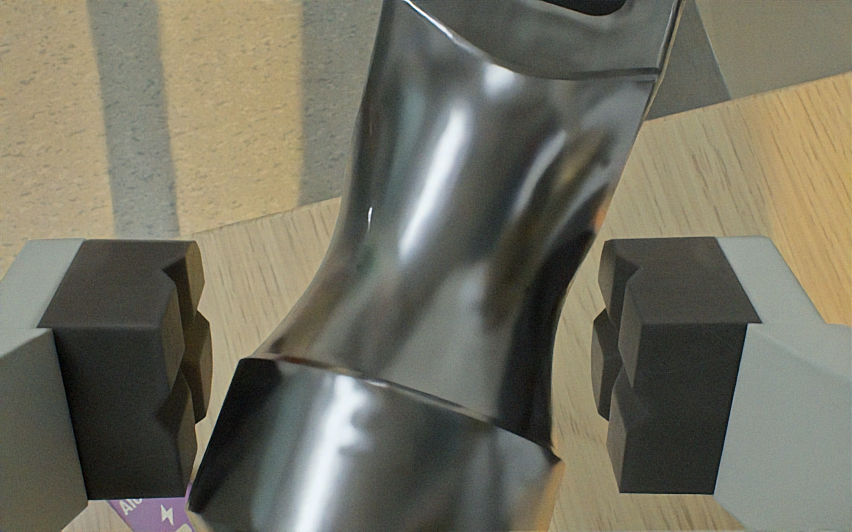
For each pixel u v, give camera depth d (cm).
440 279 8.4
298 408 7.9
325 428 7.7
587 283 42.2
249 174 121.5
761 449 8.3
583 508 40.1
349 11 127.1
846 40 78.1
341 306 8.4
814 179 43.7
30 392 7.9
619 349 8.9
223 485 8.0
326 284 8.7
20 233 118.7
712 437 8.7
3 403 7.7
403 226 8.6
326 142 122.9
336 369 7.9
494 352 8.3
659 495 40.3
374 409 7.7
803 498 8.0
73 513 8.7
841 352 7.7
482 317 8.3
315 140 122.9
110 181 120.7
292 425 7.8
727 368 8.3
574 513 40.0
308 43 125.8
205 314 41.3
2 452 7.8
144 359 8.2
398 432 7.7
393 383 7.8
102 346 8.1
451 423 7.8
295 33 126.1
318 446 7.7
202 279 9.7
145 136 122.1
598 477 40.4
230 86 124.1
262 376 8.2
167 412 8.7
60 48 124.4
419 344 8.1
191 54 124.9
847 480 7.6
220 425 8.5
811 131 44.2
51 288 8.4
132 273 8.7
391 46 8.8
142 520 37.6
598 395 9.9
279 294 41.6
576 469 40.4
